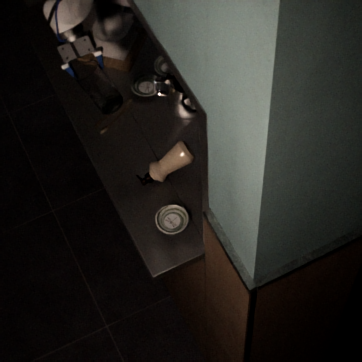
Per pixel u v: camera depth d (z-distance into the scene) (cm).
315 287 203.2
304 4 108.6
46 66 254.3
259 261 176.1
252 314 196.6
